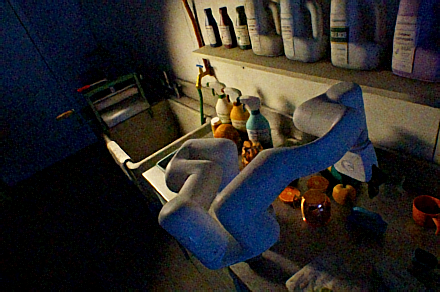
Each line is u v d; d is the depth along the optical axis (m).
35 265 2.244
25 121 3.178
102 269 2.059
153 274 1.925
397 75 0.663
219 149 0.809
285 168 0.531
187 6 1.392
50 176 3.295
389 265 0.706
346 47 0.709
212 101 1.728
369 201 0.912
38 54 3.042
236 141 1.279
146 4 1.810
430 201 0.812
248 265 0.834
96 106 1.790
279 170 0.528
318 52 0.814
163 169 1.272
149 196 1.582
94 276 2.026
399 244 0.777
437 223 0.747
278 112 1.278
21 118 3.147
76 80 3.347
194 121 1.827
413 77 0.623
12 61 2.934
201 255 0.578
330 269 0.758
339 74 0.737
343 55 0.726
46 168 3.471
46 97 3.219
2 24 2.793
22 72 3.014
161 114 2.061
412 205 0.864
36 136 3.291
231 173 0.846
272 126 1.365
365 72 0.712
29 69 3.040
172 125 2.138
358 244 0.805
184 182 0.746
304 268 0.771
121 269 2.019
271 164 0.531
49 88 3.206
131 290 1.867
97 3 2.572
